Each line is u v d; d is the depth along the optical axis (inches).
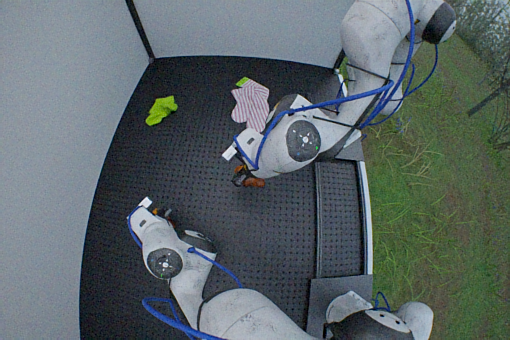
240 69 38.85
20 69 10.21
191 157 30.72
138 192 28.35
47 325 12.47
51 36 12.88
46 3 9.46
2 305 6.68
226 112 34.29
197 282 14.44
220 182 29.22
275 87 36.87
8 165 11.12
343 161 30.90
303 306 22.50
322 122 13.25
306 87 37.22
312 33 32.37
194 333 5.08
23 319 8.92
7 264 9.47
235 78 37.68
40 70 13.27
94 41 21.20
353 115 12.29
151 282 23.36
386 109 18.06
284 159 11.45
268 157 12.67
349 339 5.10
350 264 24.57
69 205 21.90
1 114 9.24
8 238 10.46
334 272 24.23
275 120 12.06
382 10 6.62
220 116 33.83
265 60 40.31
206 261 14.83
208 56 40.76
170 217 27.06
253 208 27.82
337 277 23.13
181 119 33.57
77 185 23.71
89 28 18.99
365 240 25.13
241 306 7.59
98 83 25.31
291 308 22.44
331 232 26.48
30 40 9.99
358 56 9.43
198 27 33.36
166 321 5.62
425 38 7.96
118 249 24.83
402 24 6.65
